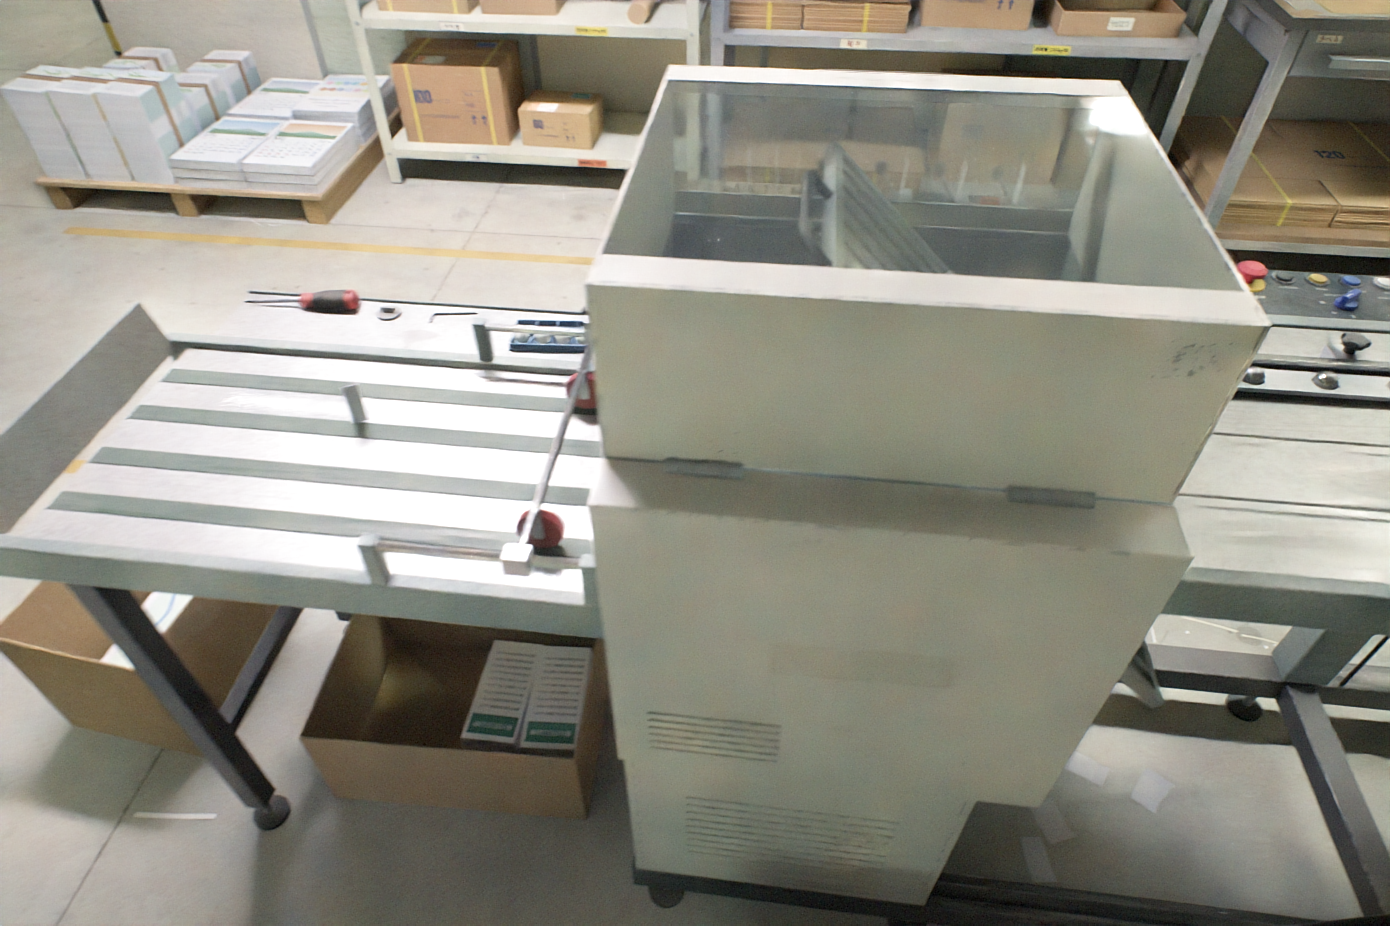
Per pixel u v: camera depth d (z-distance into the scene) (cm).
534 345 140.1
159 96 300.4
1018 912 131.0
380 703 172.9
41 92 294.4
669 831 124.1
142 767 164.2
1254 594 80.3
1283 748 164.5
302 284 285.6
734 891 136.5
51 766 164.5
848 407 71.2
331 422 121.7
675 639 87.3
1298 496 88.5
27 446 111.4
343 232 310.2
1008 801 101.3
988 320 63.9
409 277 288.0
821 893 132.5
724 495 75.5
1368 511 86.9
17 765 164.7
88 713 163.6
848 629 82.4
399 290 282.4
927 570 75.2
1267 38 249.8
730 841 123.7
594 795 159.3
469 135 327.1
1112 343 63.9
